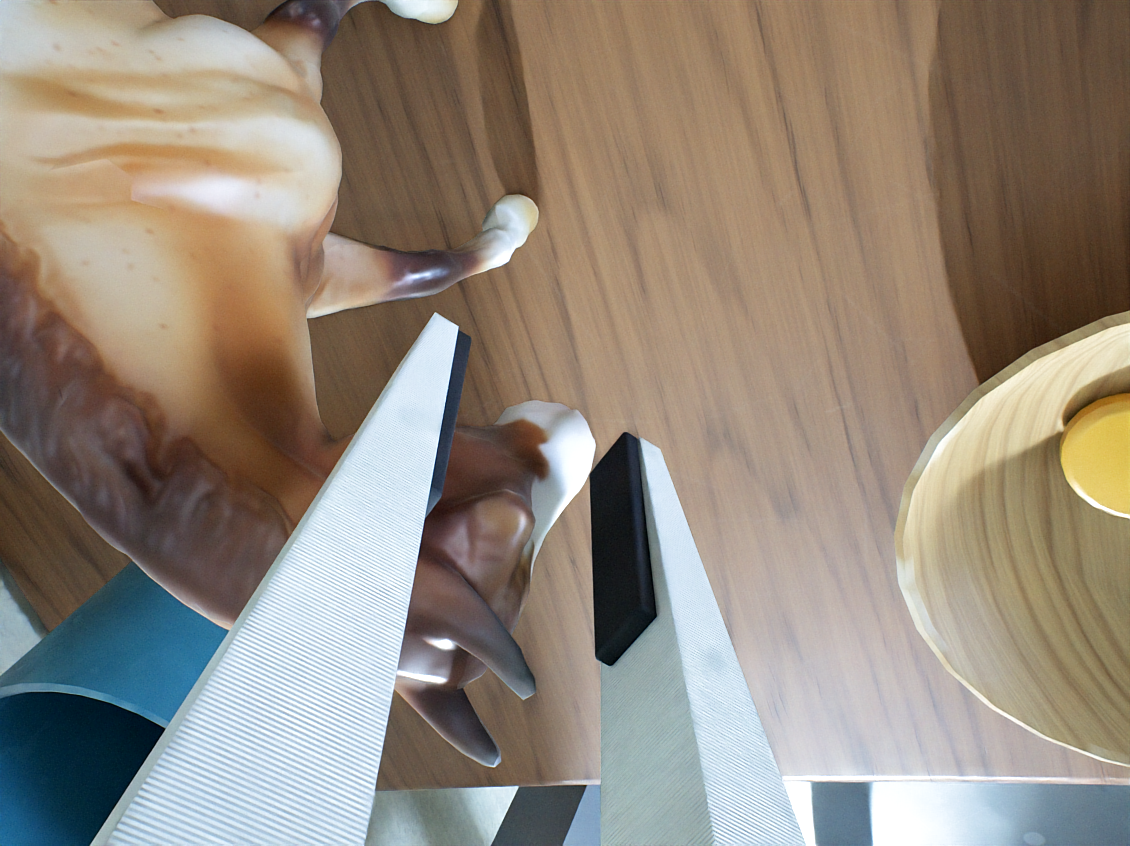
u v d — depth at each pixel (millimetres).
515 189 240
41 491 327
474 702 326
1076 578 242
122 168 124
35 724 253
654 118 224
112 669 215
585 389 261
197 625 229
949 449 214
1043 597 243
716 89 218
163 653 220
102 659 217
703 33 214
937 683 278
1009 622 242
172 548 102
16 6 129
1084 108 204
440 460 95
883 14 205
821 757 301
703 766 80
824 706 292
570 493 134
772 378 247
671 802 80
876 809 782
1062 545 240
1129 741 238
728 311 242
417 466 89
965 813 762
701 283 240
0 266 114
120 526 104
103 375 109
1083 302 222
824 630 279
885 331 235
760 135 221
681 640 92
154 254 123
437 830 568
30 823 250
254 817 53
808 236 229
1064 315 224
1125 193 210
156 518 103
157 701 211
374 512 80
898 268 227
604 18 217
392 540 78
